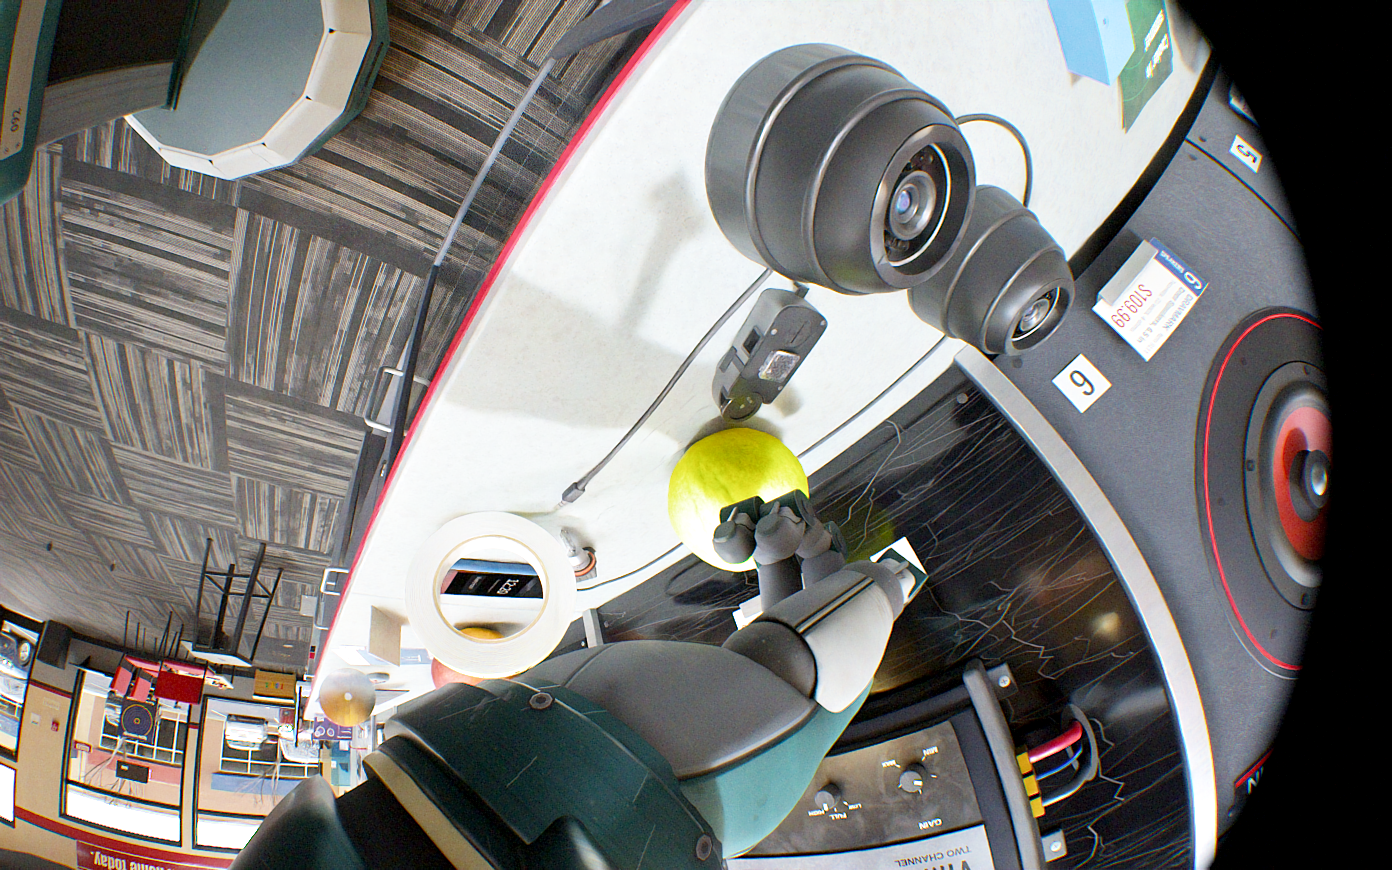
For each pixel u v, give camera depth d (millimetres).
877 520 280
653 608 460
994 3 55
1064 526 158
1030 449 189
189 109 369
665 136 120
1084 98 71
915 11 72
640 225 147
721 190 126
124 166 500
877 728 195
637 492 311
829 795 189
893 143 72
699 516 229
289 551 1961
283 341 1023
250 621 2808
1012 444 201
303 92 427
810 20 84
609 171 129
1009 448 202
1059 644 140
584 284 165
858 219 89
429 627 230
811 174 91
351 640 526
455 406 208
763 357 187
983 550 205
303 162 680
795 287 181
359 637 517
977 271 137
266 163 524
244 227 745
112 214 565
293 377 1129
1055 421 174
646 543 394
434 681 457
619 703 54
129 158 493
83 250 584
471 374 193
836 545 122
